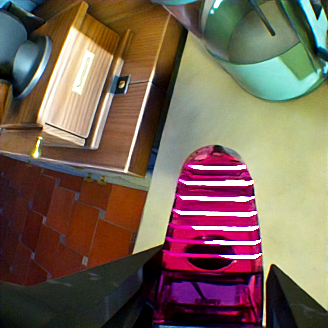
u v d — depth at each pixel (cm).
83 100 37.0
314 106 21.4
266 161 23.0
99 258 165.3
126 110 36.5
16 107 38.0
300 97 22.1
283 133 22.6
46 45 35.3
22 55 34.2
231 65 20.2
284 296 8.2
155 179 30.2
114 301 7.9
